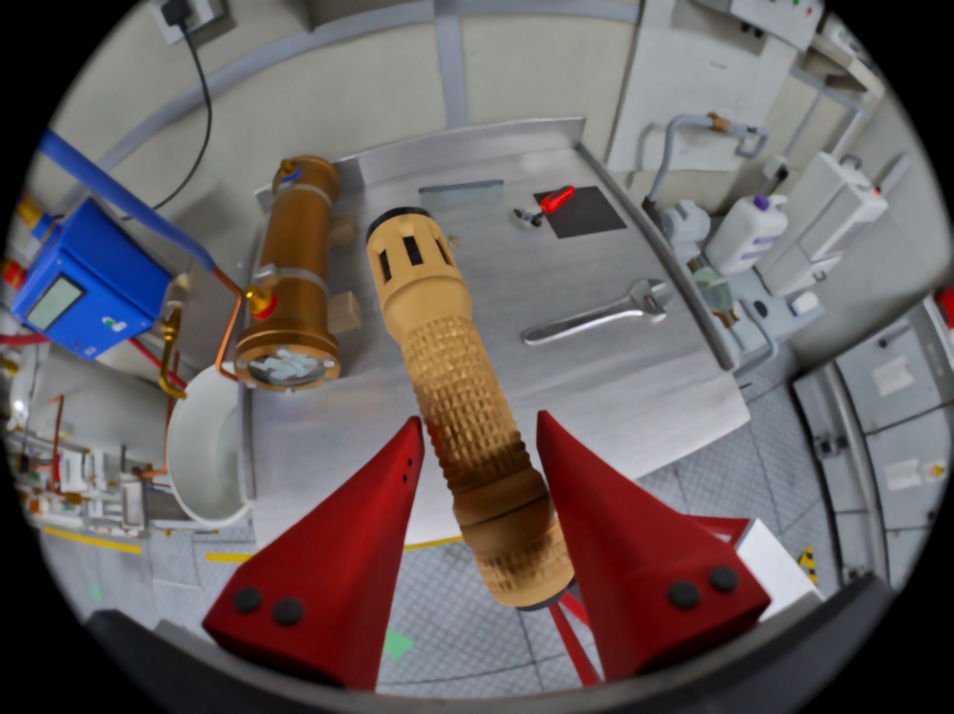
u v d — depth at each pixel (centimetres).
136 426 59.3
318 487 34.0
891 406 58.2
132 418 58.1
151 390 70.6
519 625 90.4
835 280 93.0
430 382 8.8
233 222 53.6
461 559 103.1
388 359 40.9
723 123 47.9
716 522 41.3
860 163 38.1
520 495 7.3
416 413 37.7
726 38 33.7
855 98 37.5
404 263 9.9
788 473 103.1
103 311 22.8
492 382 9.1
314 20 27.0
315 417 37.9
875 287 70.2
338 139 47.5
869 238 67.3
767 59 35.8
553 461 7.4
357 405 38.4
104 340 26.5
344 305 40.3
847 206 40.3
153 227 20.3
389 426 37.1
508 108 50.8
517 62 42.1
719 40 34.6
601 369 39.0
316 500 33.3
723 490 105.3
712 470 109.8
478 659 84.4
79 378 40.5
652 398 36.9
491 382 9.1
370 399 38.7
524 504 7.5
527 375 39.2
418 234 10.6
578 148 60.3
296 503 33.0
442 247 11.3
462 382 8.6
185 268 34.7
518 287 44.8
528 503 7.6
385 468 6.5
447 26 33.8
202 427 56.6
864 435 74.7
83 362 43.4
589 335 41.1
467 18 33.3
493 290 44.8
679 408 36.1
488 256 47.5
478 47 38.4
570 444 7.2
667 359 39.0
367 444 36.2
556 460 7.1
